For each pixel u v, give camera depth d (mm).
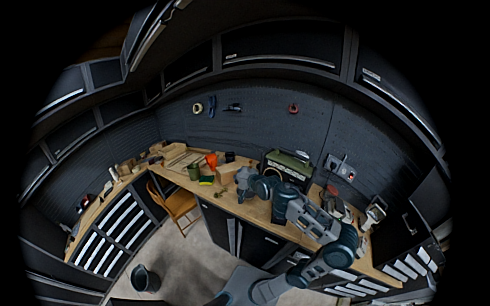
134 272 801
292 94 364
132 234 1047
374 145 214
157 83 424
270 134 657
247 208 552
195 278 1092
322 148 509
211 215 786
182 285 1014
